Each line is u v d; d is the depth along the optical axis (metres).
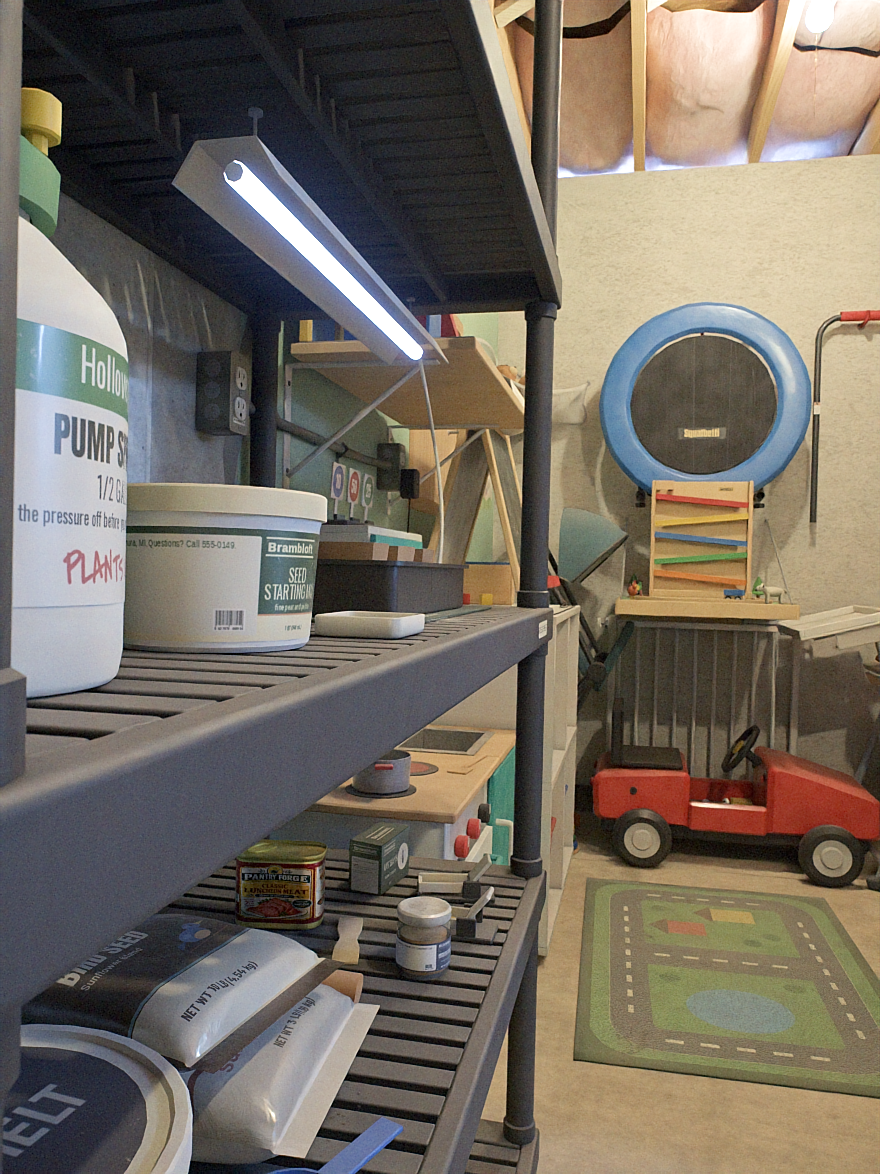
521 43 2.779
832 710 3.176
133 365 1.001
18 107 0.180
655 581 3.021
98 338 0.305
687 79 2.772
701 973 1.998
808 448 3.185
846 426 3.157
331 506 1.649
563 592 3.382
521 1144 1.188
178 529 0.444
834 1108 1.507
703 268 3.259
